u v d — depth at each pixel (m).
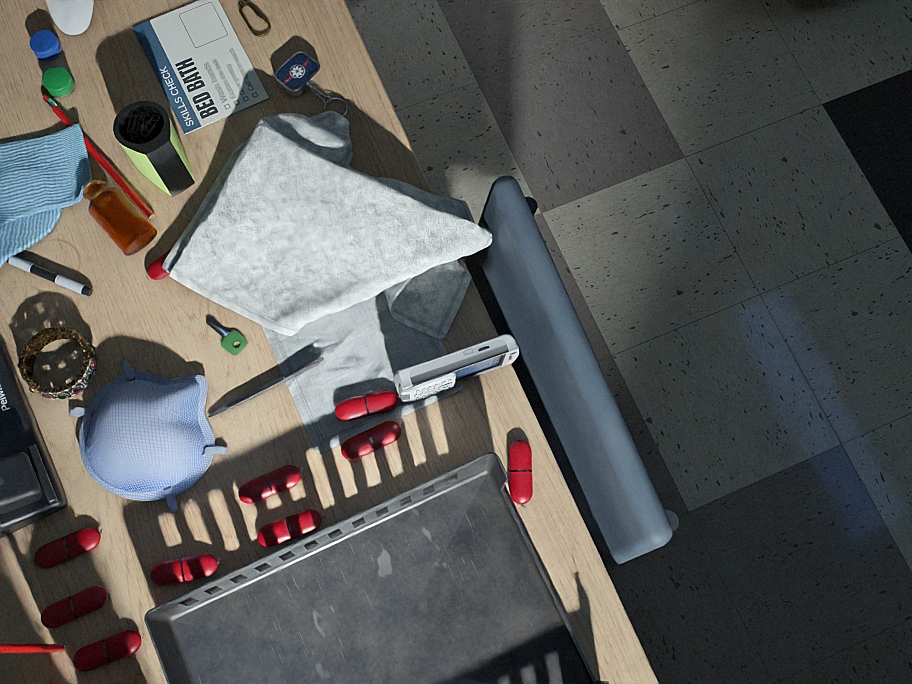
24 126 1.077
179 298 1.023
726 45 1.991
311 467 0.975
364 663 0.918
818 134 1.936
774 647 1.649
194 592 0.876
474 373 1.001
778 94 1.961
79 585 0.936
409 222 1.008
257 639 0.922
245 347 1.010
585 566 0.954
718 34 1.998
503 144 1.912
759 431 1.757
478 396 1.001
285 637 0.923
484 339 1.019
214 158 1.071
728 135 1.931
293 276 1.026
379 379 1.002
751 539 1.701
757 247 1.862
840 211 1.889
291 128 1.047
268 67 1.106
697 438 1.750
